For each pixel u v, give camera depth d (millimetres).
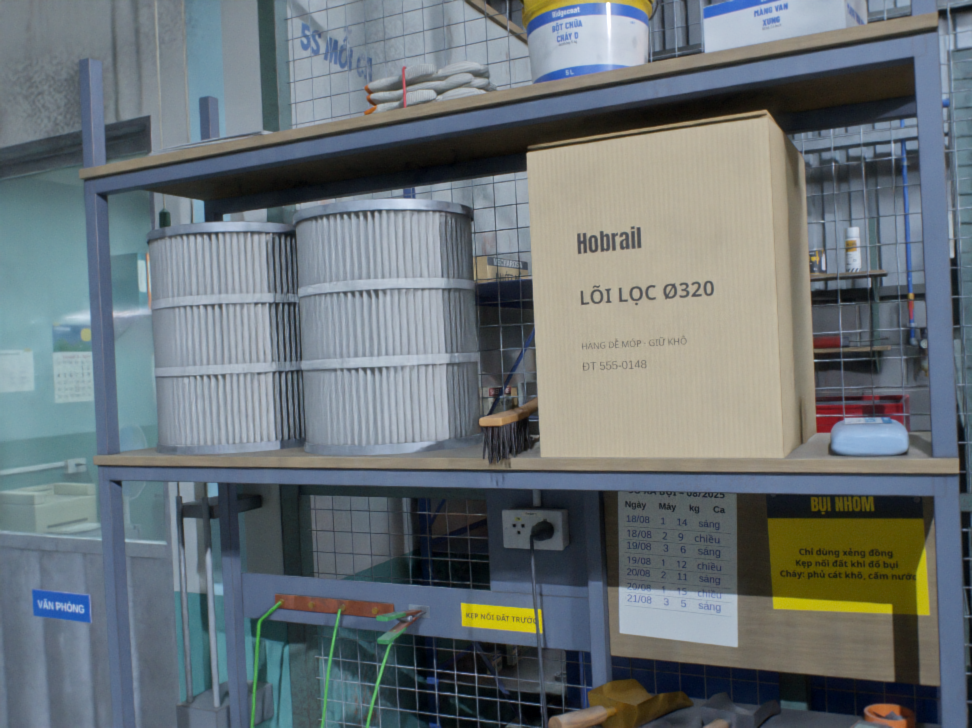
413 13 2859
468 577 3039
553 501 1745
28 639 2736
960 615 1137
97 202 1760
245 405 1718
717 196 1251
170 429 1730
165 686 2501
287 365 1736
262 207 2001
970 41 4286
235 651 2053
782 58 1209
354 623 1948
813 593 1539
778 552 1561
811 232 4620
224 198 2030
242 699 2063
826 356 4511
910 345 4349
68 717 2671
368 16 2631
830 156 4570
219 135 2068
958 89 1623
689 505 1625
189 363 1692
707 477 1268
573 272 1344
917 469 1144
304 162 1718
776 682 1793
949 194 4348
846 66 1176
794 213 1378
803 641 1548
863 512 1501
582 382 1343
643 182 1293
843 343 4343
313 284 1584
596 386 1334
